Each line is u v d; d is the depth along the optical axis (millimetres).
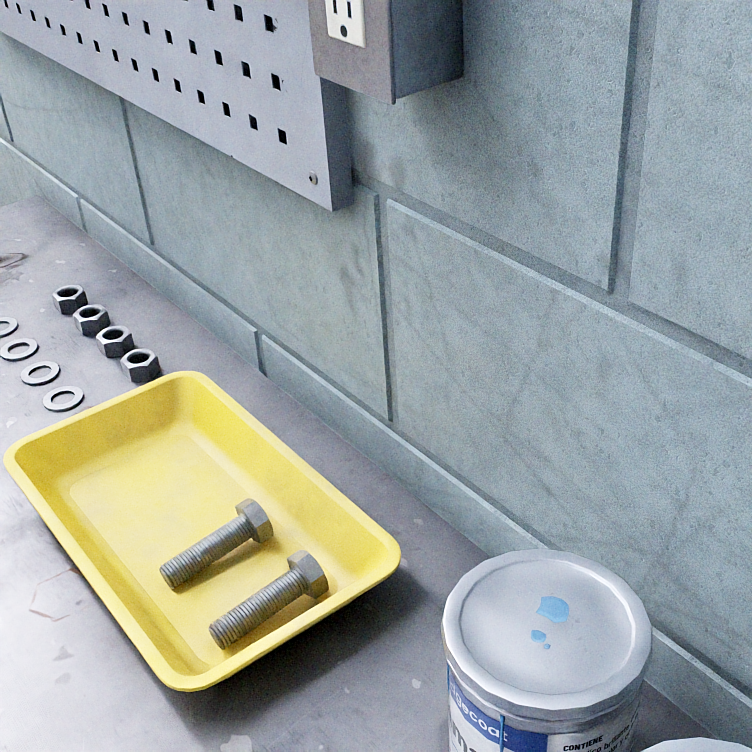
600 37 448
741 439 476
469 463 687
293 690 629
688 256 457
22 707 631
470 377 643
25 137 1235
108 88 900
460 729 519
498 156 536
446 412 685
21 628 685
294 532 739
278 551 725
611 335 520
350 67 525
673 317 480
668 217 457
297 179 686
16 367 955
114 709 625
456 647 493
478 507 701
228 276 896
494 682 475
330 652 652
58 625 685
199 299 977
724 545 514
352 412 803
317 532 727
